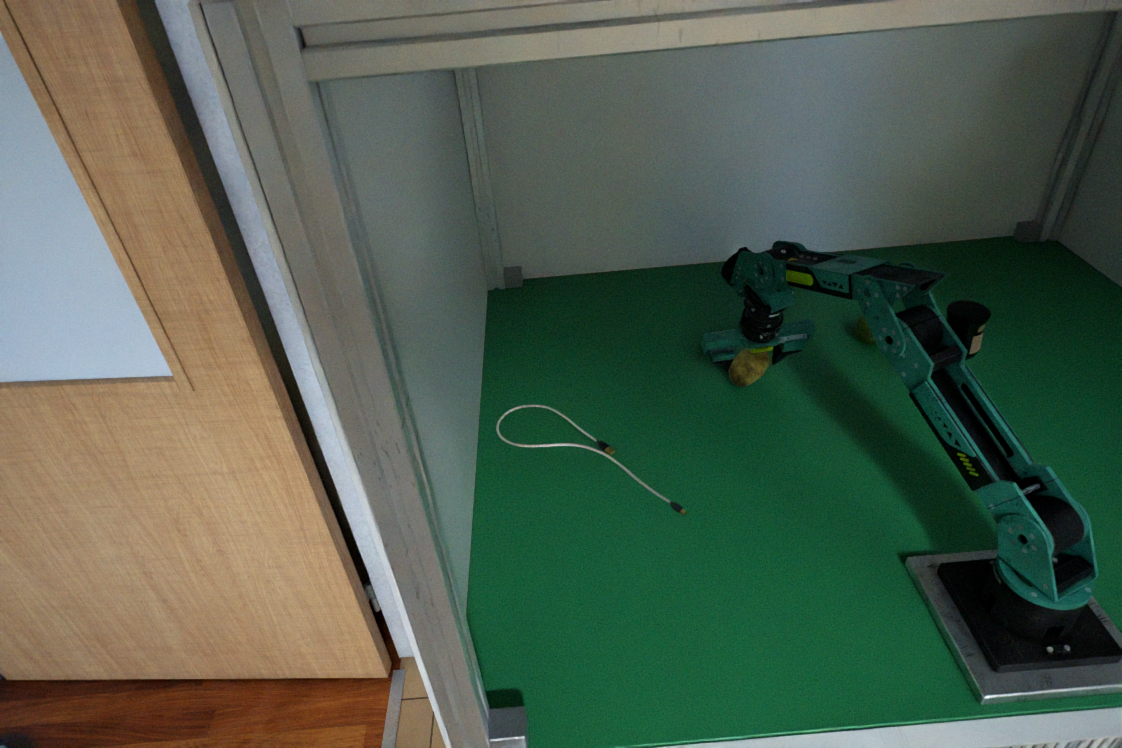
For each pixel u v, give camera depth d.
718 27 0.348
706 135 1.461
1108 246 1.457
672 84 1.397
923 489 1.045
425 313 0.830
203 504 1.426
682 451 1.145
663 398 1.256
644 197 1.535
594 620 0.909
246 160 0.376
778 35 0.352
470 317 1.250
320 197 0.390
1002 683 0.789
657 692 0.827
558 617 0.917
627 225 1.572
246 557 1.524
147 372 1.248
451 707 0.713
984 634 0.820
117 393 1.254
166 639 1.726
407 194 0.785
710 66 1.381
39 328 1.199
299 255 0.410
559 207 1.539
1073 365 1.248
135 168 1.004
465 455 1.047
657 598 0.929
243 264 1.361
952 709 0.787
